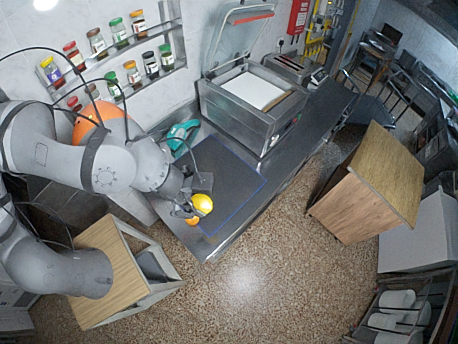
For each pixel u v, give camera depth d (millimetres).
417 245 968
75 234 1552
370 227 1079
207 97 874
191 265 1487
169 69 687
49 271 340
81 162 219
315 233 1605
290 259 1506
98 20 383
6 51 204
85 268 536
